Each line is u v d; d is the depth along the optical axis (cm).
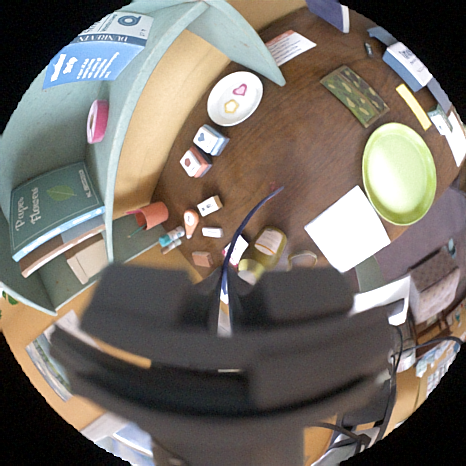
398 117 12.7
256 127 29.6
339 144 23.2
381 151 18.6
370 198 22.2
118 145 13.5
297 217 34.0
